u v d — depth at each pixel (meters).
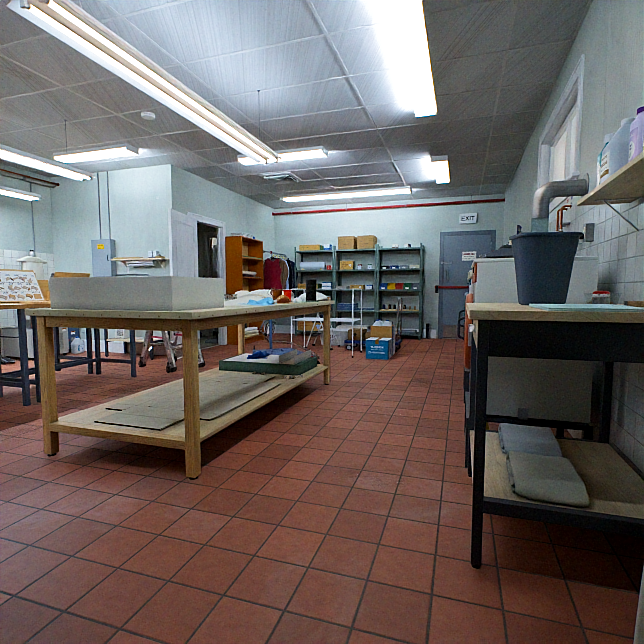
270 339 5.619
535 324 1.348
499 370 2.200
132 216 6.253
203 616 1.247
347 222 8.800
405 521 1.759
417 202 8.328
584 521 1.341
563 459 1.600
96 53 2.177
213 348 6.978
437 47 3.109
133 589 1.360
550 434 1.907
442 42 3.046
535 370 2.147
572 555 1.534
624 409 1.912
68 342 6.256
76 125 4.580
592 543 1.606
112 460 2.390
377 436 2.781
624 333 1.274
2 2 2.622
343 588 1.364
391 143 5.145
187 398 2.109
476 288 2.206
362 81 3.616
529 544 1.600
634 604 1.295
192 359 2.087
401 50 3.009
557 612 1.263
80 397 3.793
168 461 2.376
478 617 1.243
